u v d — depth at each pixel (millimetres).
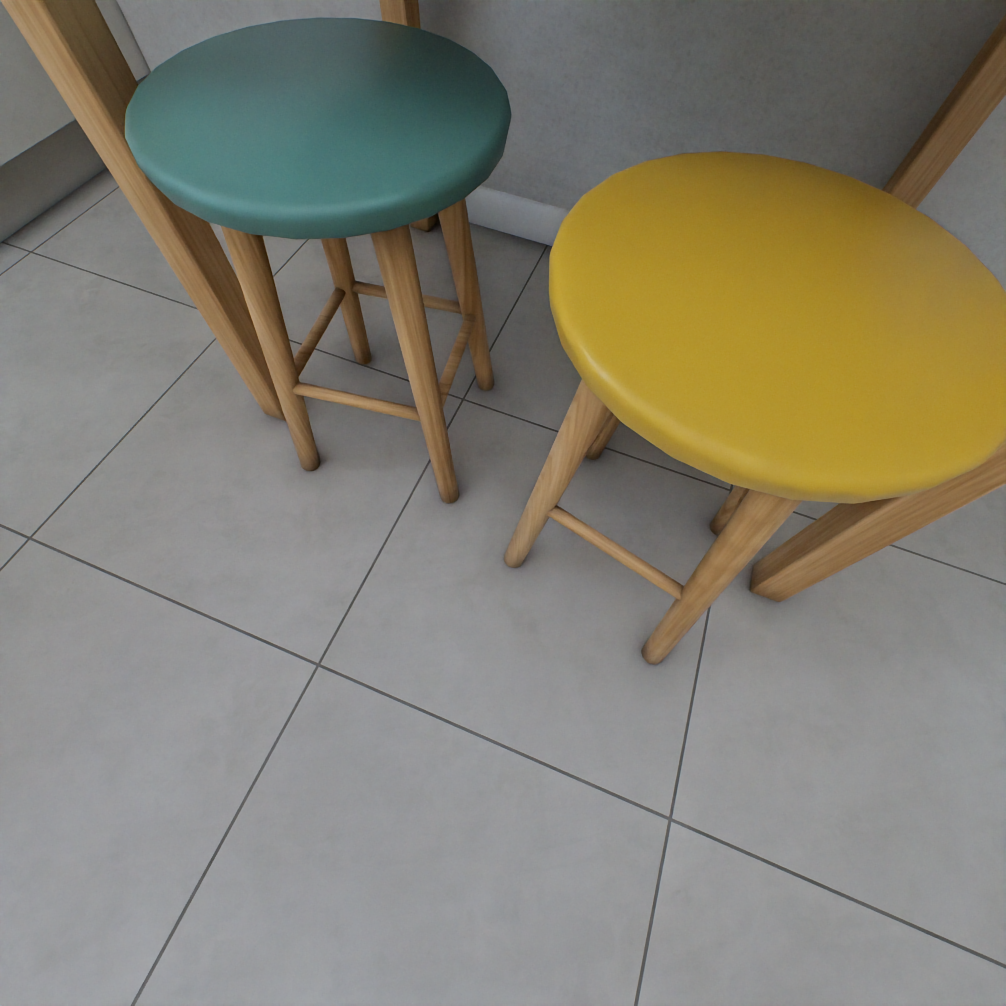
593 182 916
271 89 406
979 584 717
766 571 662
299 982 485
